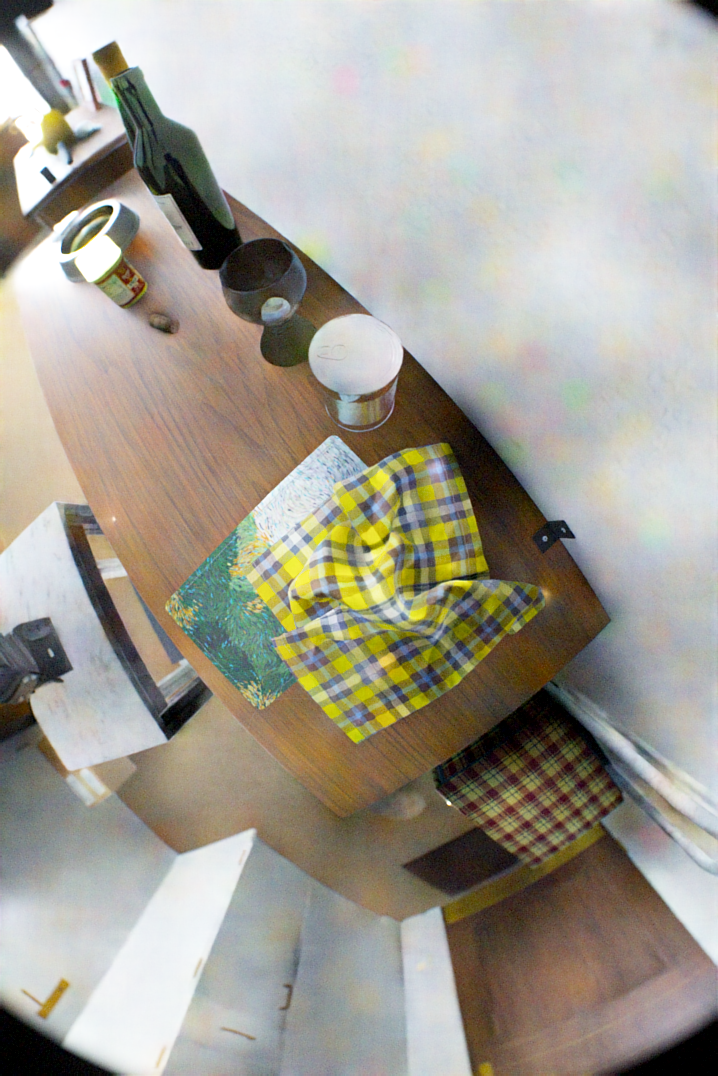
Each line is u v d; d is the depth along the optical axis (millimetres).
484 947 687
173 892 758
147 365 379
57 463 1107
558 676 992
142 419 376
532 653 364
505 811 402
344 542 355
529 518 369
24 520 1100
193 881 807
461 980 559
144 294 384
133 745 400
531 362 242
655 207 79
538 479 363
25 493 1104
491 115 95
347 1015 384
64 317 385
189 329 380
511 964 548
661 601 269
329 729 362
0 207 741
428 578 365
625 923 463
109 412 377
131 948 431
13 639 331
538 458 334
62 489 1103
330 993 464
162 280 384
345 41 84
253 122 215
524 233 152
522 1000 360
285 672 364
